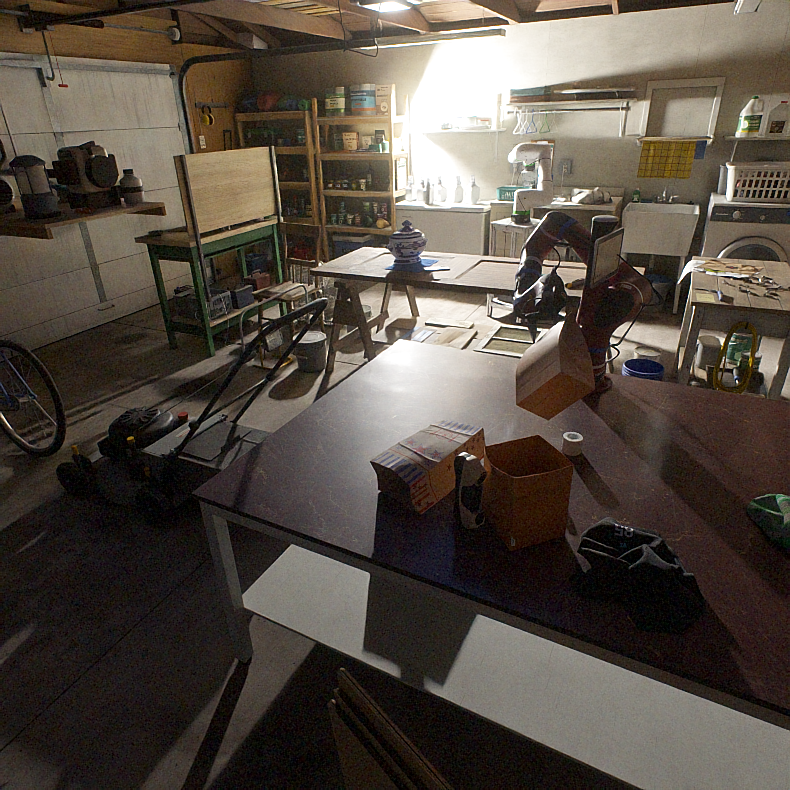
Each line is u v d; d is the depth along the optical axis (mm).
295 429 1867
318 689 1788
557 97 5085
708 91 4586
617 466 1614
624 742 1379
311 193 6100
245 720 1703
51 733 1686
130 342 4688
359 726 793
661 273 5311
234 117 6131
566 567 1265
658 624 1112
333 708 829
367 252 4152
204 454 2427
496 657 1606
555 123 5180
